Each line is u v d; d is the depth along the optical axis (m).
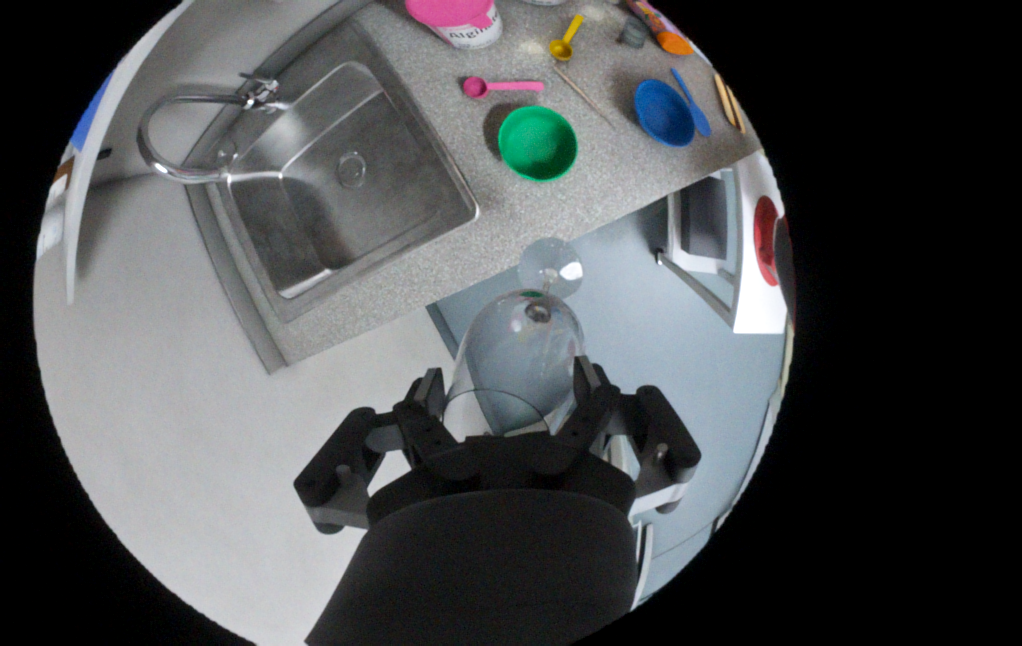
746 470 1.022
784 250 0.153
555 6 0.364
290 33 0.481
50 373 0.247
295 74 0.578
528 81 0.447
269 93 0.554
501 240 0.548
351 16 0.497
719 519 1.072
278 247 0.803
